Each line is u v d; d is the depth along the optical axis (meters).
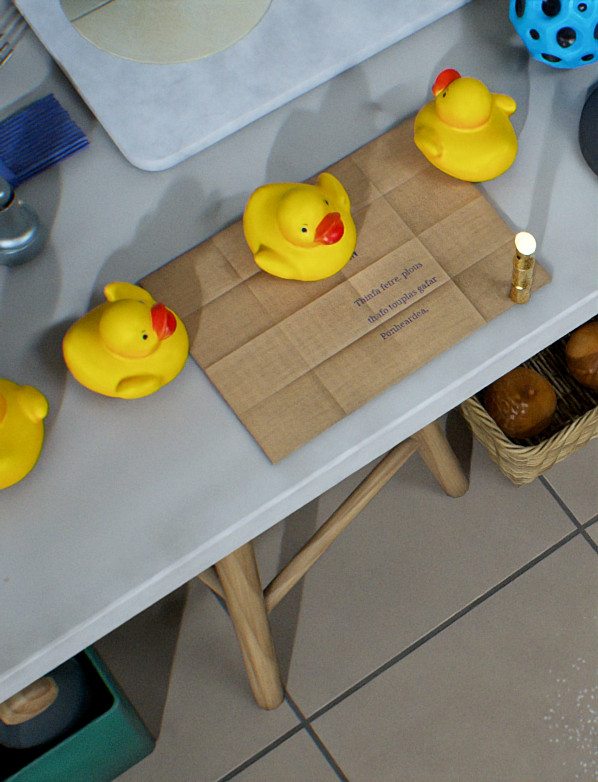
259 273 0.818
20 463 0.742
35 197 0.827
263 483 0.774
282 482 0.775
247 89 0.855
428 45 0.891
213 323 0.803
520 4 0.863
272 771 1.455
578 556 1.570
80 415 0.780
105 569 0.749
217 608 1.514
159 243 0.823
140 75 0.852
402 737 1.480
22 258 0.802
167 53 0.857
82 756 1.319
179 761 1.451
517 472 1.542
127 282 0.812
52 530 0.754
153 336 0.759
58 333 0.797
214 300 0.809
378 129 0.865
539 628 1.536
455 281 0.827
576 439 1.547
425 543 1.561
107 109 0.841
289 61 0.865
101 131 0.848
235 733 1.466
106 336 0.752
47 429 0.775
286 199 0.782
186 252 0.822
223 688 1.482
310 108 0.866
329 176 0.814
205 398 0.790
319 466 0.780
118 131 0.836
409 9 0.887
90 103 0.842
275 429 0.783
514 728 1.493
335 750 1.469
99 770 1.382
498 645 1.525
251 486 0.773
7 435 0.742
